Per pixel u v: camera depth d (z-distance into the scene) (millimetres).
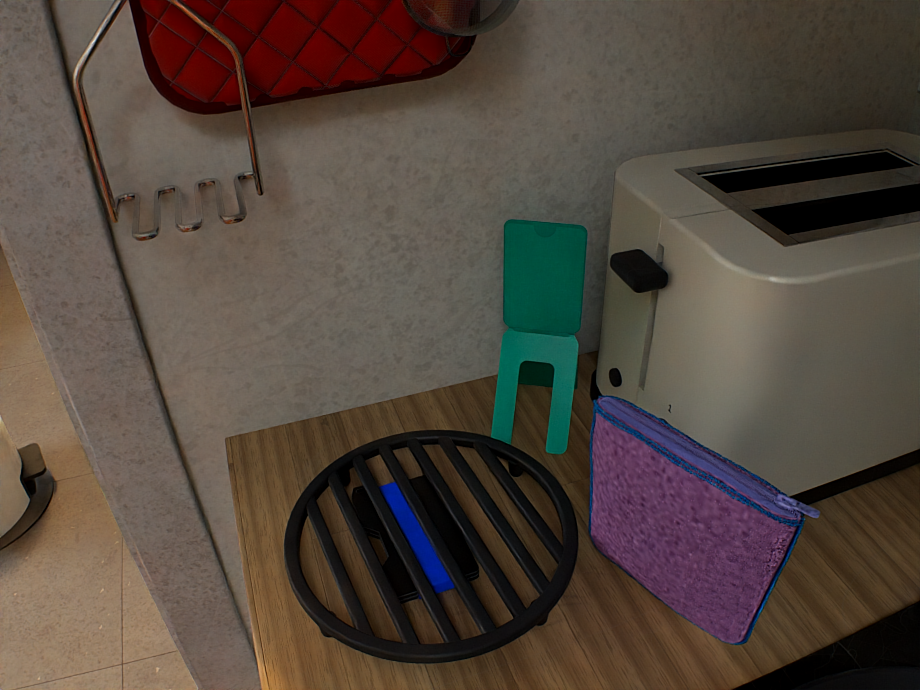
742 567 345
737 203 406
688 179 436
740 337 366
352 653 394
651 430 359
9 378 2148
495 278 548
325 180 463
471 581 433
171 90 380
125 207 428
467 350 576
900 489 477
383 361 555
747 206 403
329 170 460
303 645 399
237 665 678
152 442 511
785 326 354
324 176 461
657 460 356
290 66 393
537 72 470
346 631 386
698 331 390
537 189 518
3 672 1338
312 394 549
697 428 413
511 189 511
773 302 348
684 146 539
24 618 1445
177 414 519
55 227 408
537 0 443
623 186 436
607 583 429
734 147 483
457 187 497
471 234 520
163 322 477
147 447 512
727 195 416
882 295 365
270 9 372
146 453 514
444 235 513
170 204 437
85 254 423
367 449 503
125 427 497
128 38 378
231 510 584
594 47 473
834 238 373
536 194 520
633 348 467
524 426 546
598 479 410
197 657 653
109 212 394
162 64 371
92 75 381
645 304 440
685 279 392
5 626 1427
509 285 505
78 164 394
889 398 420
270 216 463
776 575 338
